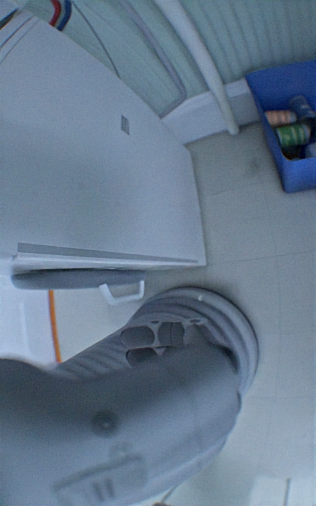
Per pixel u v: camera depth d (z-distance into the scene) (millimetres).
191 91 568
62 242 253
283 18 199
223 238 765
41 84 220
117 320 1059
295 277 590
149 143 513
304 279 569
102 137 346
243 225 720
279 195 639
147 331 184
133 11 235
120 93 419
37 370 57
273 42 297
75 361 370
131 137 436
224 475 567
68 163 272
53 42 225
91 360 356
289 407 510
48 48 218
